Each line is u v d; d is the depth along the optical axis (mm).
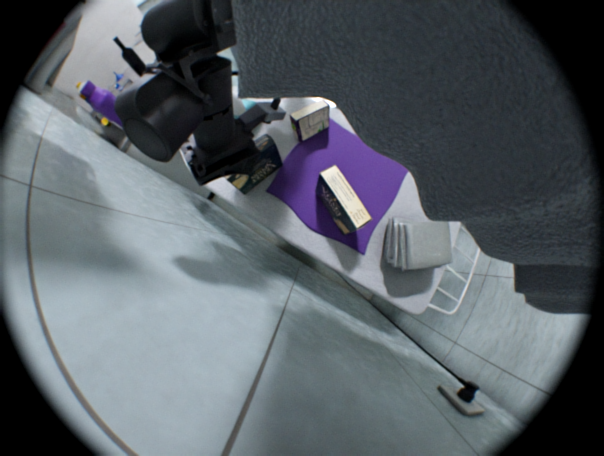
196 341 92
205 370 73
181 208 423
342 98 83
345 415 79
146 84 65
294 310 267
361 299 1005
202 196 1156
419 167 84
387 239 308
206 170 205
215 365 82
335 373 138
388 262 320
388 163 364
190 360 74
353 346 231
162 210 294
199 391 56
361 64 53
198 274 186
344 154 373
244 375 88
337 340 229
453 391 130
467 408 78
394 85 54
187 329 97
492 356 181
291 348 153
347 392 111
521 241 50
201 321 116
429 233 255
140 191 284
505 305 231
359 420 76
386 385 140
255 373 95
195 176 199
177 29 60
